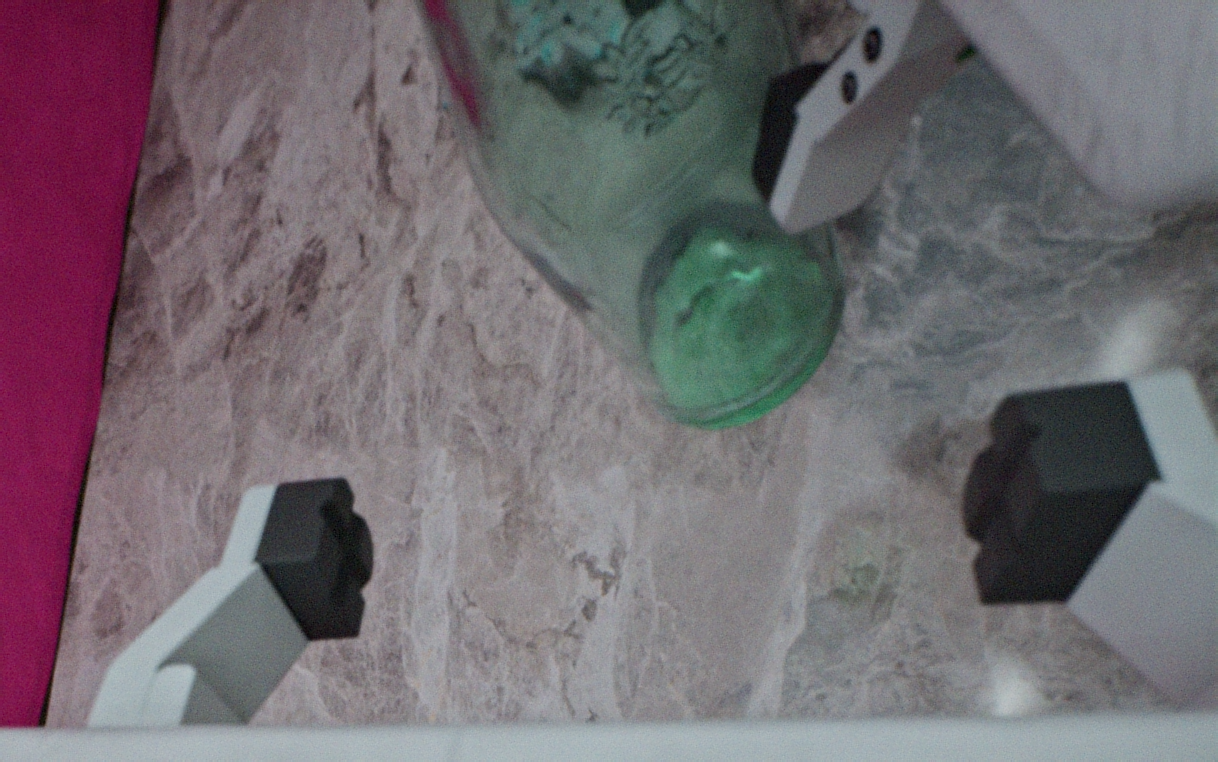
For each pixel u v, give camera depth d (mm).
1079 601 88
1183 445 76
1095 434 79
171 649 100
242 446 555
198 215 603
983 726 61
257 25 567
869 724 64
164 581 608
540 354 405
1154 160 73
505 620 411
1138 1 69
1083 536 82
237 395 562
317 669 497
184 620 103
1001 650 279
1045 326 277
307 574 106
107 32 621
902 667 298
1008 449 86
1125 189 77
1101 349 267
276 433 533
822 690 315
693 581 350
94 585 673
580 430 389
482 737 73
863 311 313
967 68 296
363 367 484
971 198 292
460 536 432
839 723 64
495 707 412
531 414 407
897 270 306
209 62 602
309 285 519
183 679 97
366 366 483
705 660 345
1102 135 76
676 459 357
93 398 676
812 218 137
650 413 366
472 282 435
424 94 464
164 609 606
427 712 440
